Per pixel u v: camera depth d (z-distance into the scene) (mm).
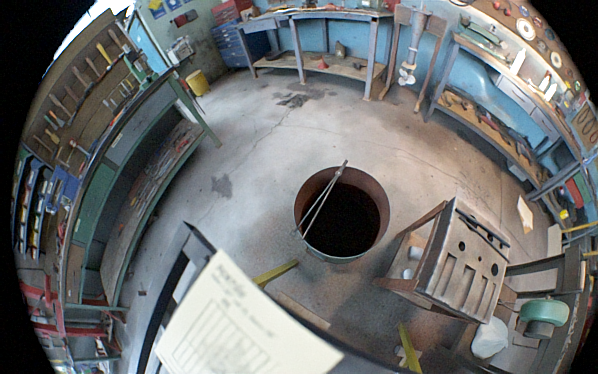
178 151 1091
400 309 813
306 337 166
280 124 1394
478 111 869
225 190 1216
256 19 936
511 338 480
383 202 690
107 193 594
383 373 146
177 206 1238
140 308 933
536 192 687
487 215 902
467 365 358
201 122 1093
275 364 155
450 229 386
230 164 1302
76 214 362
